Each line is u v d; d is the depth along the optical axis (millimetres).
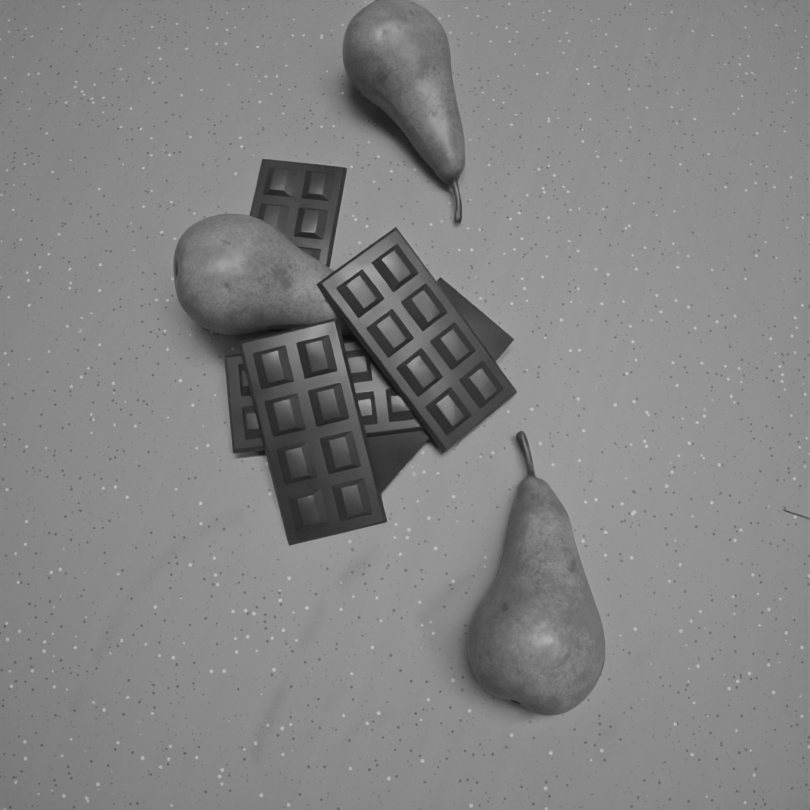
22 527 429
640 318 464
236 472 438
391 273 422
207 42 524
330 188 485
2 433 445
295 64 518
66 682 405
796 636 410
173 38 525
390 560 424
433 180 491
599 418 447
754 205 487
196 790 389
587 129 502
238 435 429
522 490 415
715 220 483
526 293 469
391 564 423
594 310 466
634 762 393
